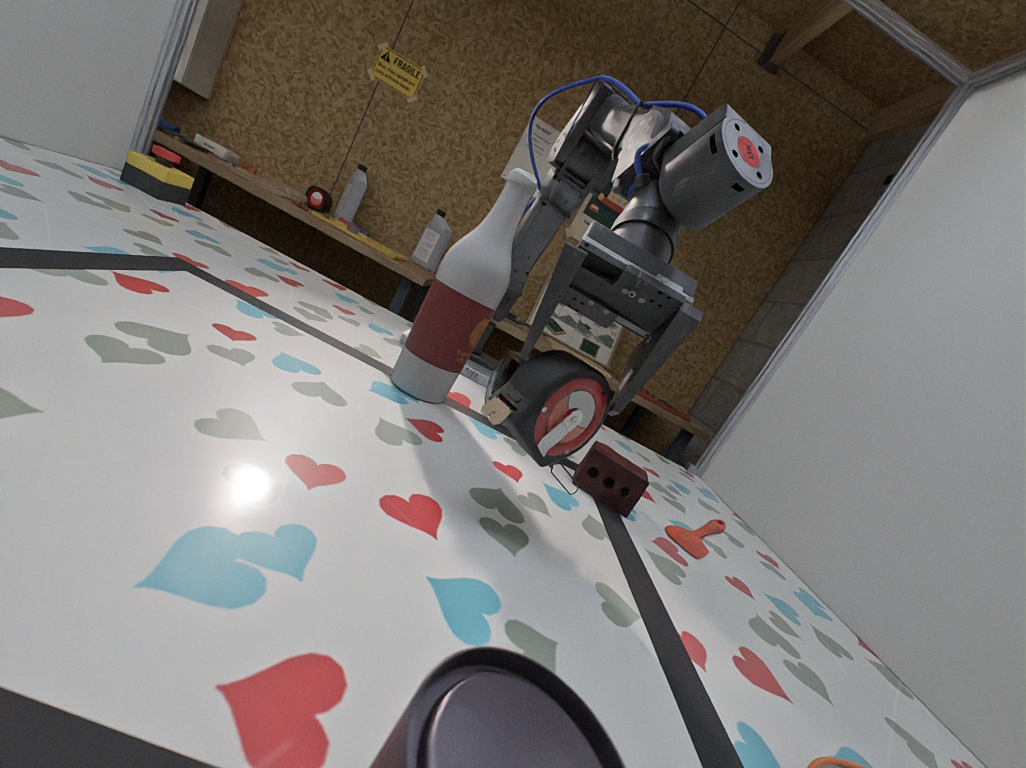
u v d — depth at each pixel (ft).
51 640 0.464
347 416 1.273
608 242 1.121
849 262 2.894
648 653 0.981
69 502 0.611
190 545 0.647
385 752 0.399
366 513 0.921
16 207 1.405
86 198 1.847
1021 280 1.897
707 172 1.072
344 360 1.676
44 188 1.696
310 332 1.764
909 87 5.985
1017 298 1.878
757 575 1.877
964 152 2.497
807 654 1.409
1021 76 2.391
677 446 5.805
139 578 0.567
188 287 1.538
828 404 2.521
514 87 6.348
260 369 1.260
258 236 6.744
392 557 0.842
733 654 1.169
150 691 0.468
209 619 0.566
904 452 2.001
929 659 1.570
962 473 1.754
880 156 6.295
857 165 6.677
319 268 6.887
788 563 2.266
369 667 0.618
